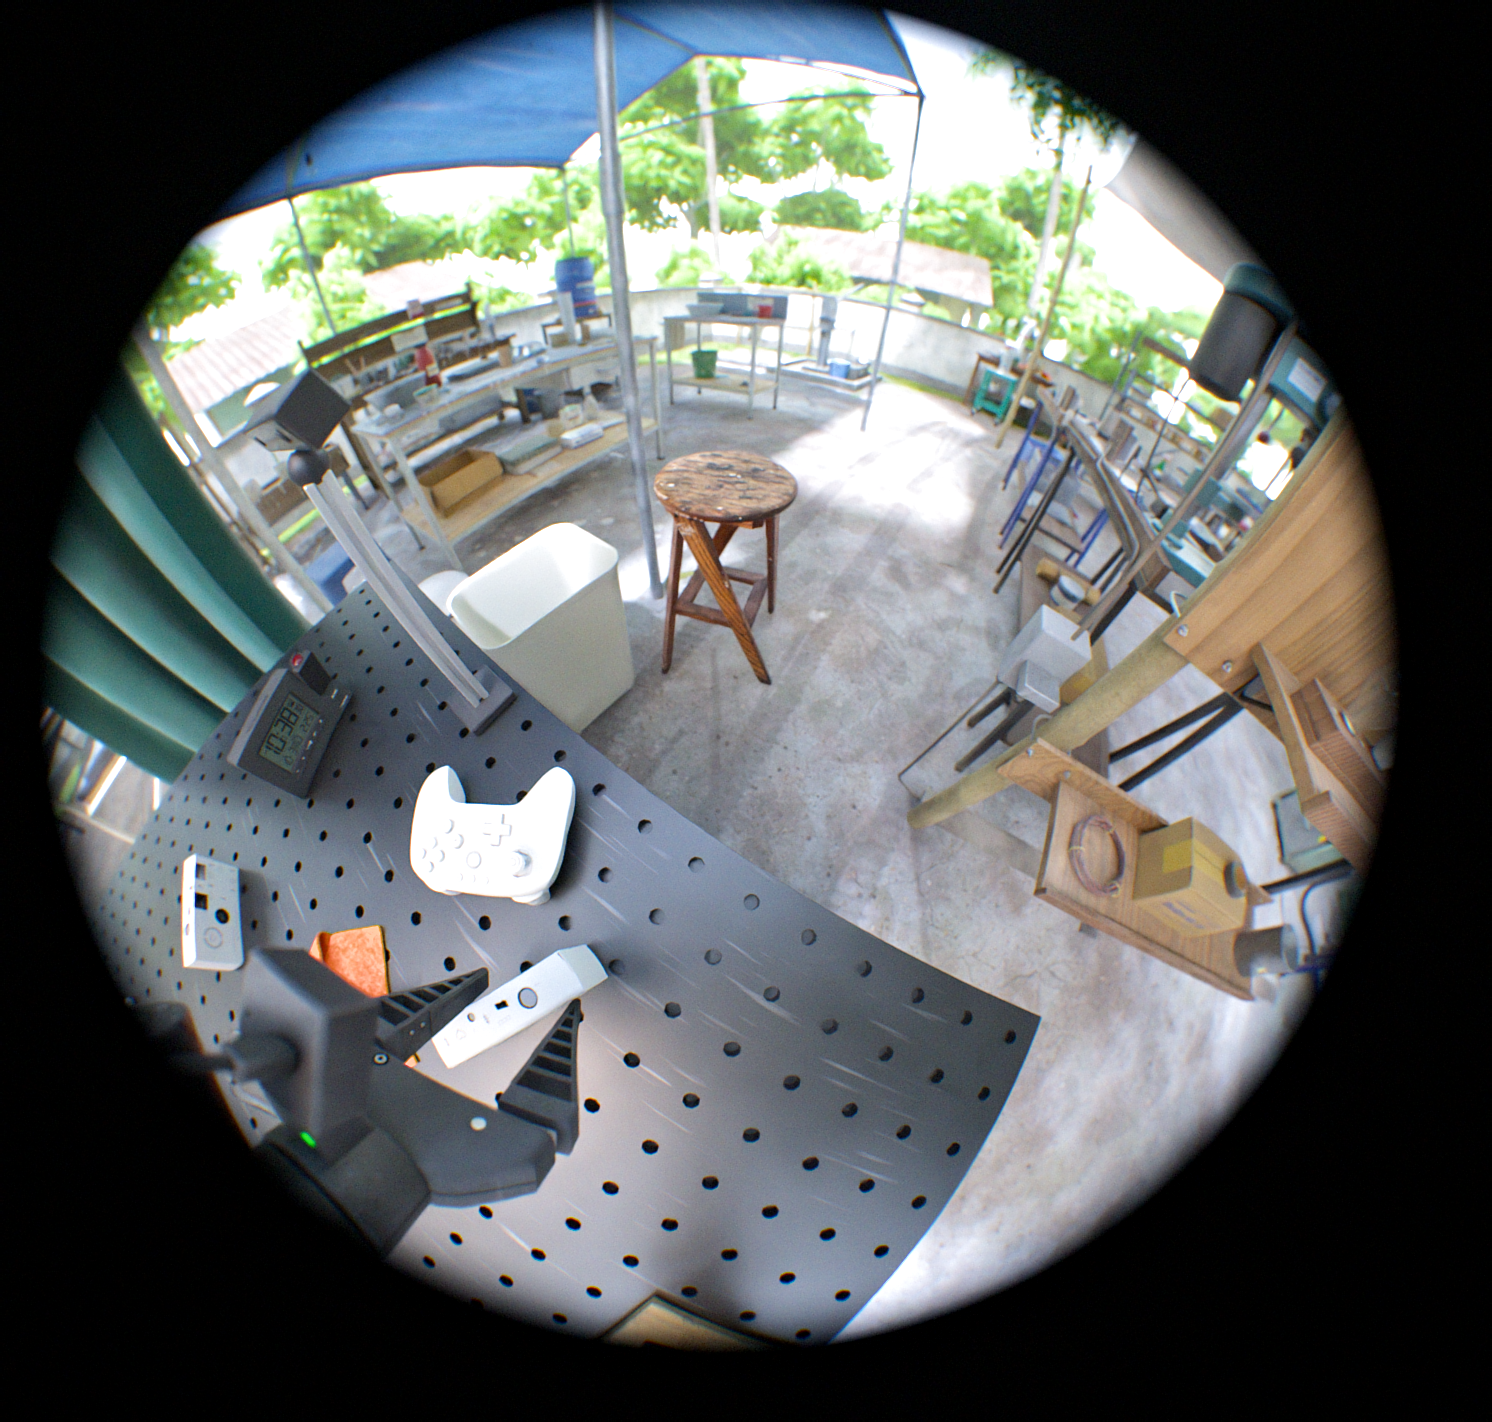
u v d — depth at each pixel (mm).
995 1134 416
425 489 1307
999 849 889
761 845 942
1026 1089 475
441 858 226
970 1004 198
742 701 1199
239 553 450
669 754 1091
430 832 239
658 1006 211
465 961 215
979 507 2051
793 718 1165
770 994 226
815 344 4841
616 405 3024
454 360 2003
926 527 1839
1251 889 263
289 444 101
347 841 256
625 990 217
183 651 342
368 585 477
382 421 975
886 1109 157
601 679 1045
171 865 176
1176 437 1476
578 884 262
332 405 92
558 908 250
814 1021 204
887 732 1135
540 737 336
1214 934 270
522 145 1224
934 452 2563
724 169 8112
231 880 192
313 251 3478
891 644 1344
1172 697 1194
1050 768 492
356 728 329
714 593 982
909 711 1178
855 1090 169
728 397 3105
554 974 177
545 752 327
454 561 1408
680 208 9008
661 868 273
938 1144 131
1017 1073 154
